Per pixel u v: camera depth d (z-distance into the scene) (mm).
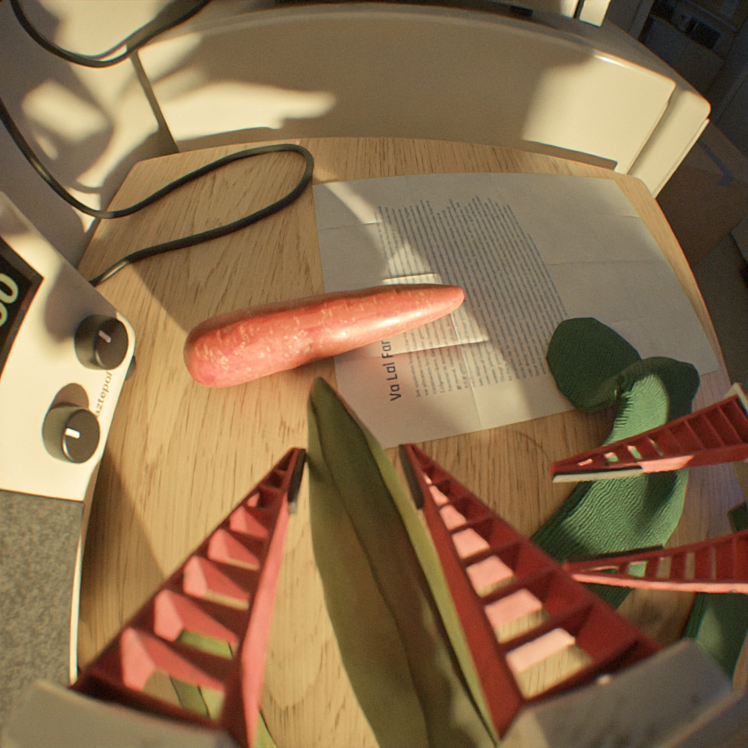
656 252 245
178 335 209
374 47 225
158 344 206
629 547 155
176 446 183
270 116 287
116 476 175
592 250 240
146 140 312
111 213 228
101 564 155
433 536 75
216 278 225
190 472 178
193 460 181
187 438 185
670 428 99
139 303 218
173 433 186
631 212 262
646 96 221
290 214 246
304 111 285
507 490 177
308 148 279
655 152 278
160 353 204
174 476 177
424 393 196
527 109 269
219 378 169
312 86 260
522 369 202
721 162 572
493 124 291
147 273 228
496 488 178
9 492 94
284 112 284
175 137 295
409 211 247
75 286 130
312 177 263
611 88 226
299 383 198
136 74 256
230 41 208
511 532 65
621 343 201
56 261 115
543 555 56
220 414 191
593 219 254
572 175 277
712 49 1165
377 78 254
